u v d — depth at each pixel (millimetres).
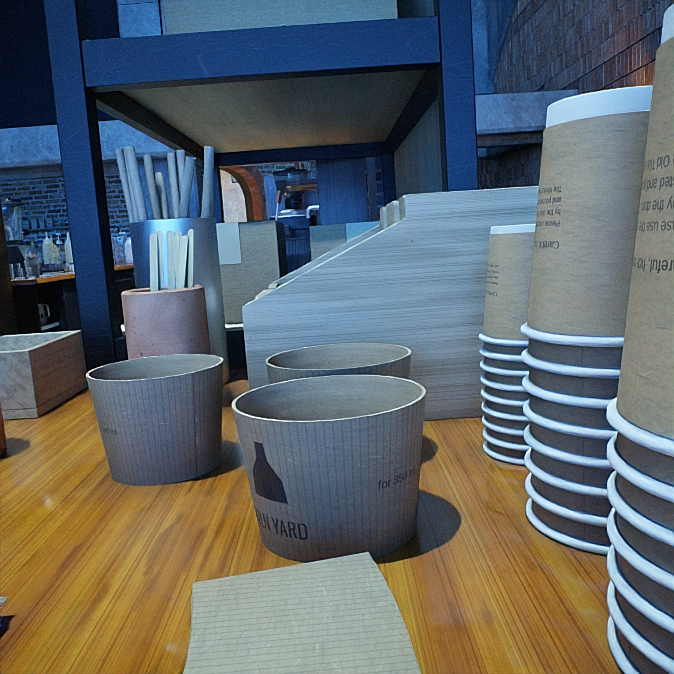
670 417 166
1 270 2932
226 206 18241
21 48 9828
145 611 243
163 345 498
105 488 372
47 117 9974
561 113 260
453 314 451
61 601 253
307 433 255
